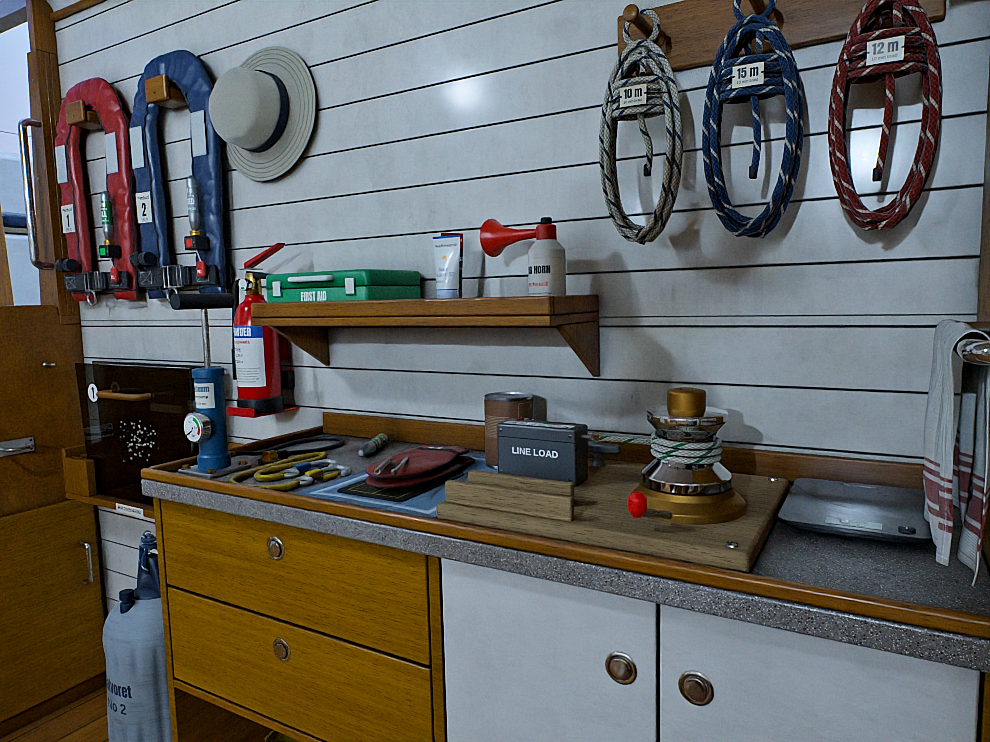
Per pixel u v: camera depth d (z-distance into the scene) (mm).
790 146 904
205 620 1156
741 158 1040
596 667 784
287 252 1552
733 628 699
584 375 1209
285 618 1051
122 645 1257
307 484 1100
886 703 633
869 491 938
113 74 1813
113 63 1809
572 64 1162
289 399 1598
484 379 1317
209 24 1606
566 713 811
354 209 1439
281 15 1488
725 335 1079
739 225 961
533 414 1270
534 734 838
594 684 788
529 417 1175
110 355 1955
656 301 1130
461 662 884
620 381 1177
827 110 975
